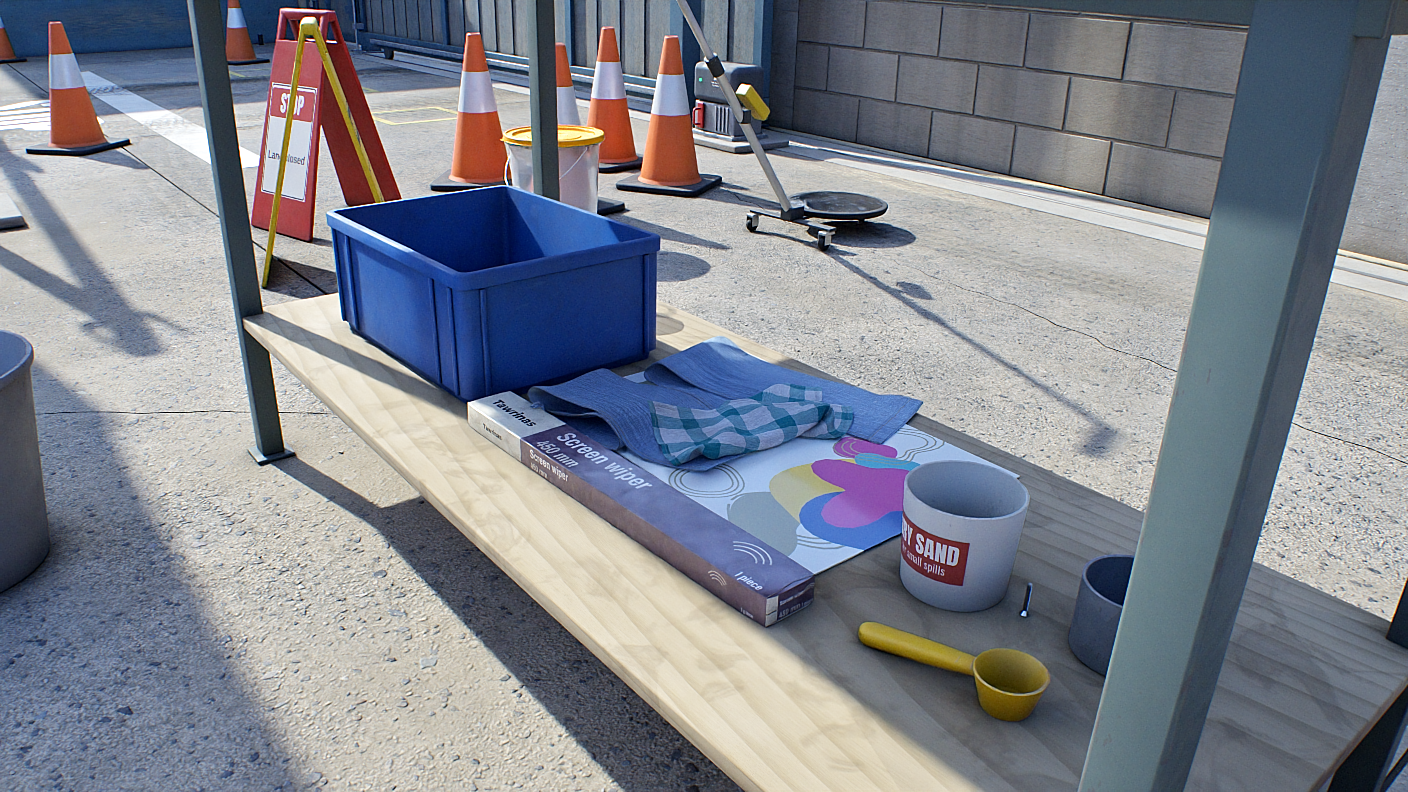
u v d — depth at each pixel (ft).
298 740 3.383
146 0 26.444
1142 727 1.388
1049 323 7.504
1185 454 1.246
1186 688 1.323
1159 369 6.702
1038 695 2.370
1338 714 2.442
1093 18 11.240
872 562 3.053
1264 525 4.838
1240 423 1.181
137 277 8.079
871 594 2.899
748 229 9.743
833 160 13.227
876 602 2.863
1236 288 1.148
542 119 5.614
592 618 2.766
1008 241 9.674
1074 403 6.150
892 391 6.258
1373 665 2.620
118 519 4.654
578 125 10.023
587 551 3.075
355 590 4.197
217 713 3.488
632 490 3.231
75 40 25.707
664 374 4.313
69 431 5.486
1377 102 9.195
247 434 5.509
